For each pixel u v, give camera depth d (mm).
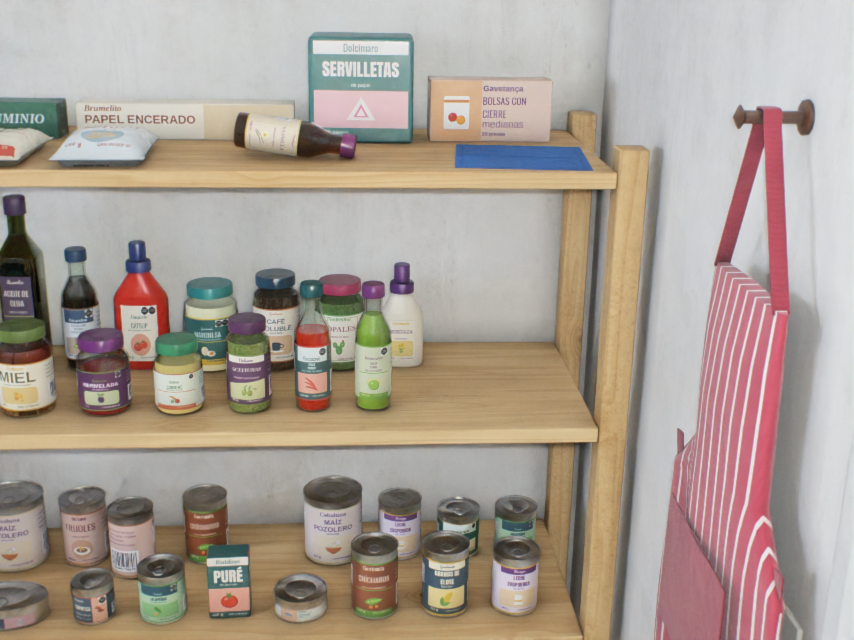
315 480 1849
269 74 1701
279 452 1909
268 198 1764
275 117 1451
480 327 1862
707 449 1075
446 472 1945
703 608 1069
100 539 1793
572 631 1649
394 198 1779
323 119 1576
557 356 1797
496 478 1956
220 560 1631
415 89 1725
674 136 1368
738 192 1030
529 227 1811
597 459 1546
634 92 1560
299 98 1716
